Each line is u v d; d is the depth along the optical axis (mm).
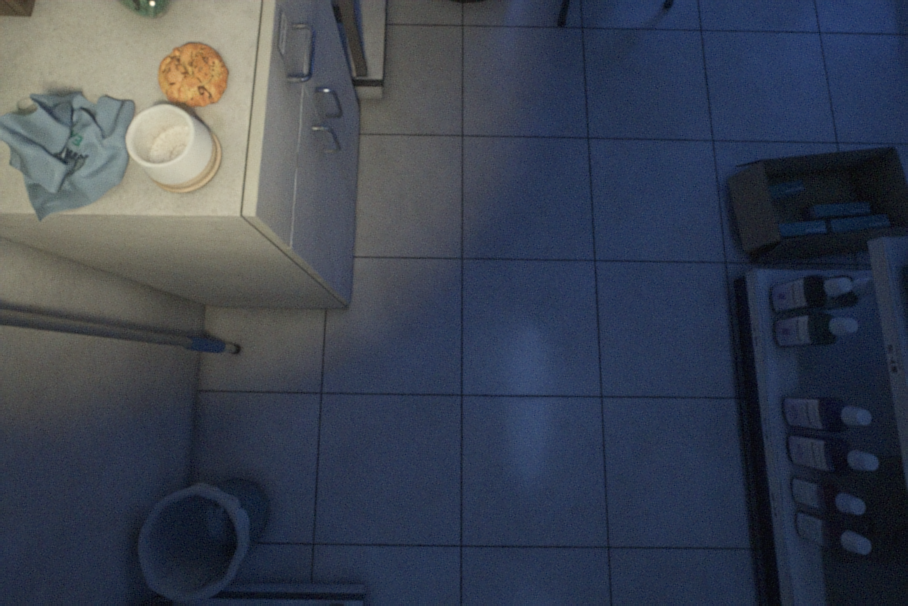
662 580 1342
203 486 1137
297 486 1382
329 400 1429
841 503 1096
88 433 973
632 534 1365
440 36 1663
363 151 1580
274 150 713
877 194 1489
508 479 1391
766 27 1681
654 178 1570
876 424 1282
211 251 820
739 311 1476
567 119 1607
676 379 1448
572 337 1470
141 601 1160
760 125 1609
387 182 1560
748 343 1431
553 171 1572
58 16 692
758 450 1379
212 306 1463
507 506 1377
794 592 1203
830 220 1543
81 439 954
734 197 1498
